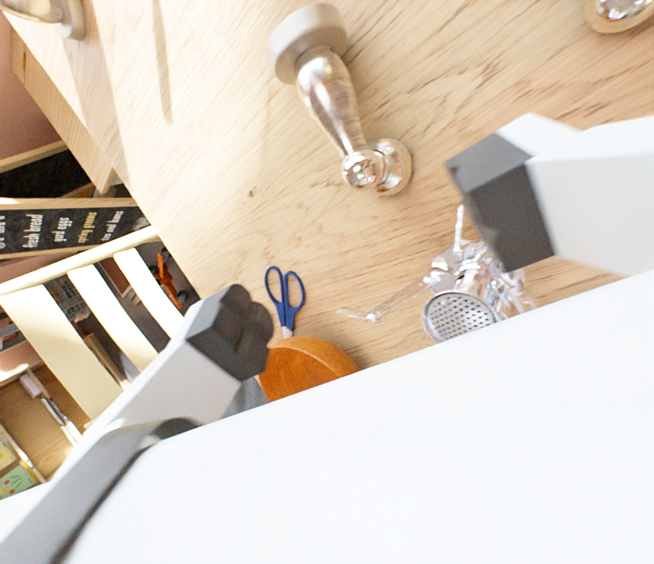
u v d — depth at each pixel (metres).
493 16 0.159
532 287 0.202
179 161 0.333
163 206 0.383
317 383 0.346
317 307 0.314
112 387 0.702
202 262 0.388
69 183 1.431
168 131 0.322
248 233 0.323
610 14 0.126
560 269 0.189
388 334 0.281
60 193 1.445
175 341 0.071
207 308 0.074
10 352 3.152
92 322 3.230
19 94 1.108
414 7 0.174
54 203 1.078
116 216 1.323
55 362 0.670
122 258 0.799
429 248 0.228
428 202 0.214
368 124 0.214
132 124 0.349
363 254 0.260
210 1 0.237
